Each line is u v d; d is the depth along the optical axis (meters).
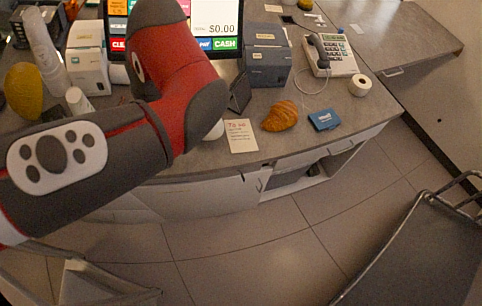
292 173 0.956
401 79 2.082
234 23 0.579
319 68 0.885
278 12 1.153
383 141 1.743
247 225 0.846
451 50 1.486
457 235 0.835
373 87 0.940
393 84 2.149
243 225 0.837
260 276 0.590
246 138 0.555
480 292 0.547
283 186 1.072
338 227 1.008
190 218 0.659
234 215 0.869
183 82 0.218
